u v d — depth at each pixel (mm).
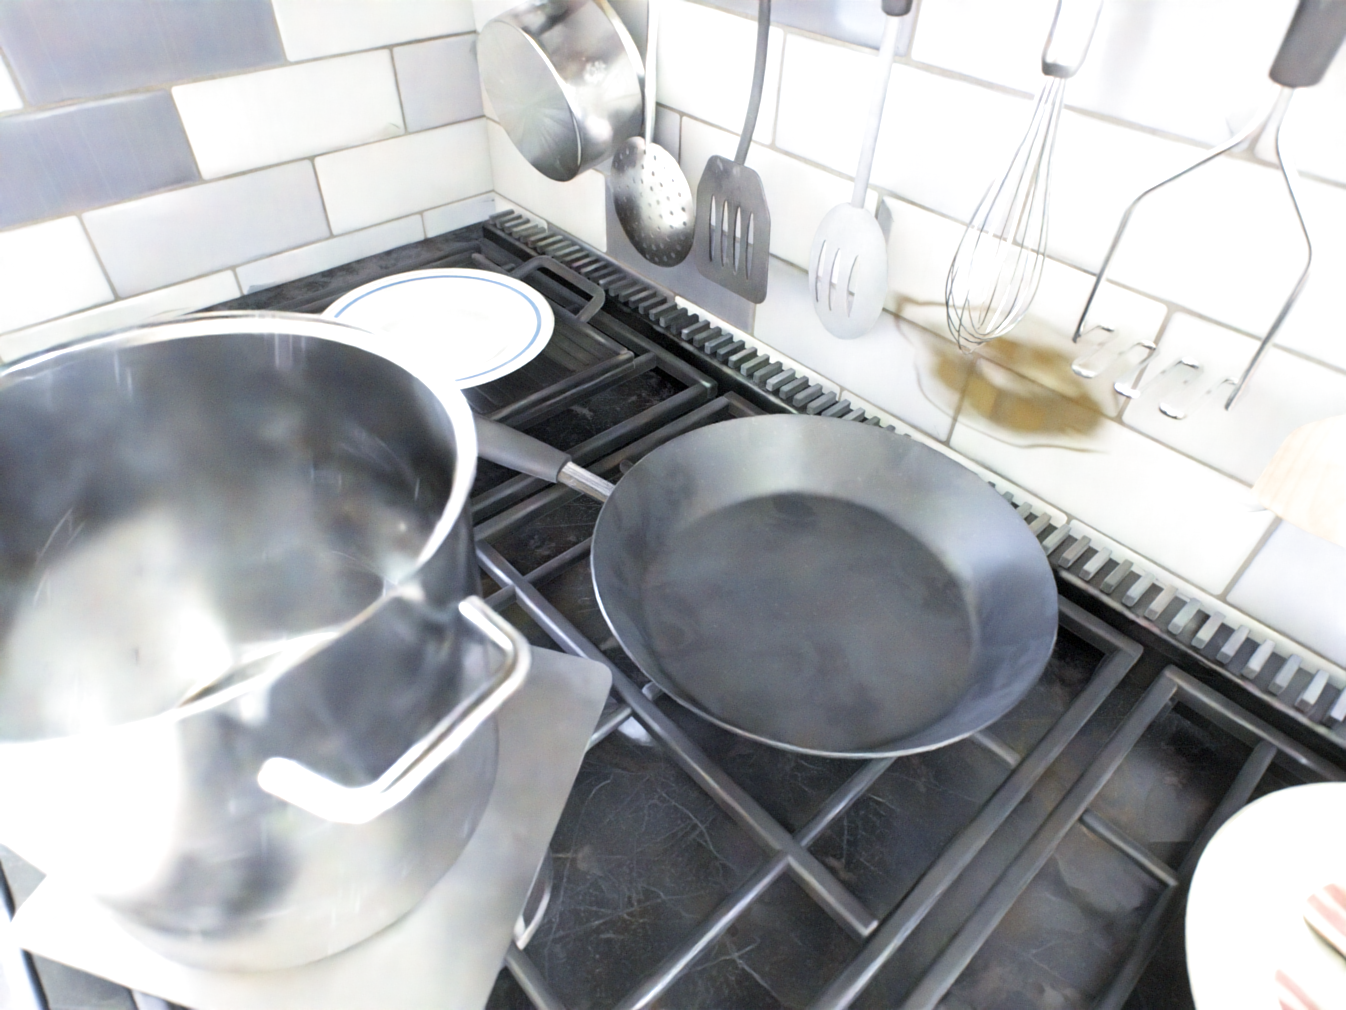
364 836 302
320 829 282
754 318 713
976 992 387
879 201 569
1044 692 511
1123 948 403
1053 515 575
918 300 575
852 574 522
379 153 824
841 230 538
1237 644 472
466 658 320
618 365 666
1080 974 394
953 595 512
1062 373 520
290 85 737
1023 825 448
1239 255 422
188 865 265
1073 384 518
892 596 510
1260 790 467
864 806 453
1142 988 390
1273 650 502
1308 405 430
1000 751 439
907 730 441
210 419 374
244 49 699
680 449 546
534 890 411
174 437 372
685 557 529
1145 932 373
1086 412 520
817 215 611
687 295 761
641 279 802
